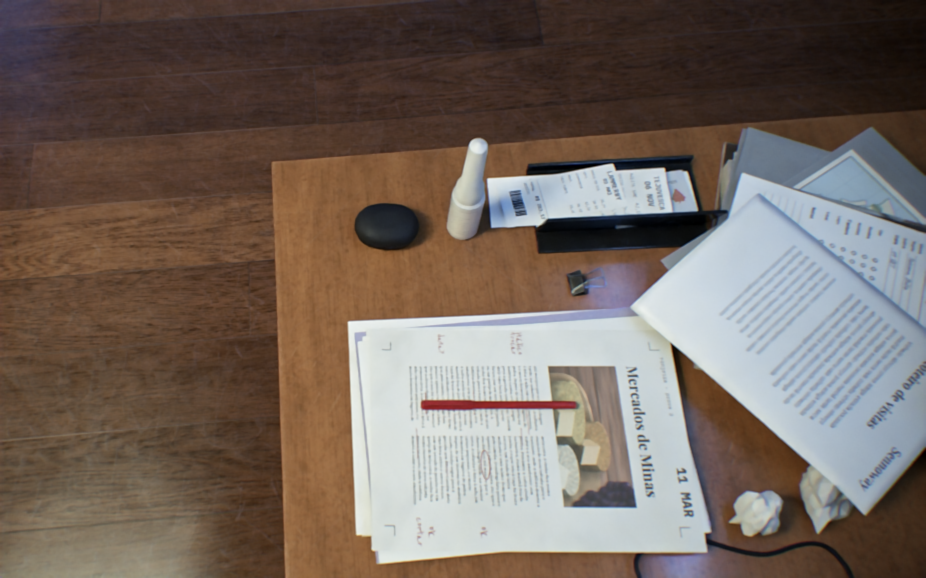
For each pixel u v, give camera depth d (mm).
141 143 1861
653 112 1864
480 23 1987
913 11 1970
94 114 1897
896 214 870
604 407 808
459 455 791
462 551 755
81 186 1815
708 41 1945
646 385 817
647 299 835
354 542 774
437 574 761
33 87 1934
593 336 840
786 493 785
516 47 1953
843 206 866
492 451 792
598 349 834
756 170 898
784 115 1851
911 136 952
